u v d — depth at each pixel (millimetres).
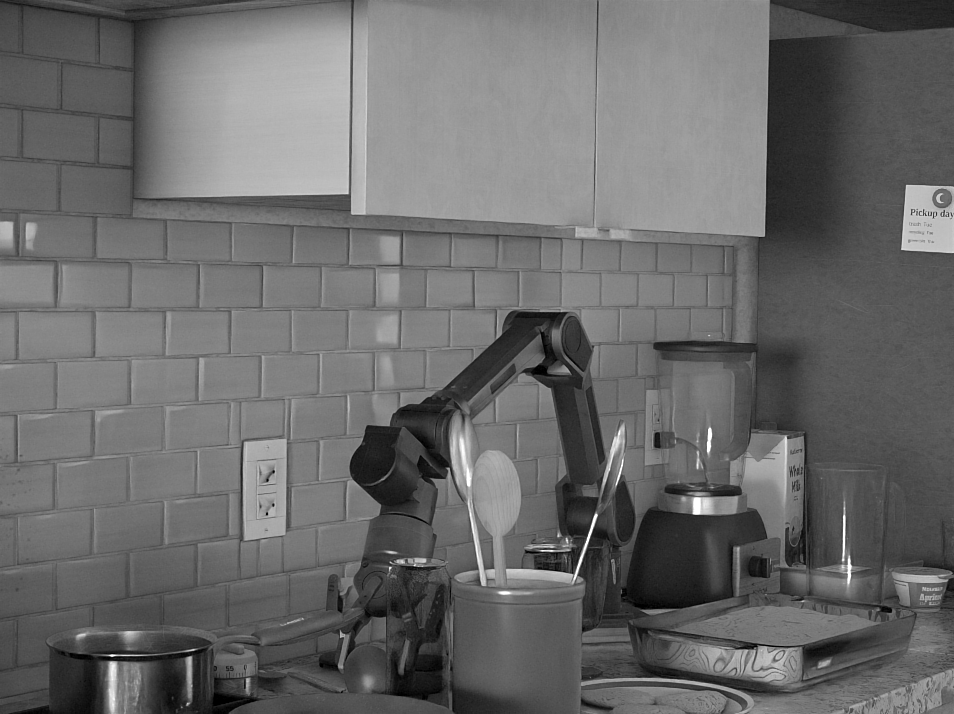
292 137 1994
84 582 2091
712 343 2746
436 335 2569
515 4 2133
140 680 1781
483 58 2089
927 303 3012
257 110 2021
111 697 1779
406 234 2512
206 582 2239
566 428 2494
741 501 2764
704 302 3126
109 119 2098
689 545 2724
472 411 2238
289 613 2356
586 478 2511
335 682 2232
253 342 2289
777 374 3167
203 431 2228
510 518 1854
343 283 2415
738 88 2534
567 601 1884
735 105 2529
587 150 2256
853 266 3084
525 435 2739
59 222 2047
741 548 2704
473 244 2627
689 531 2729
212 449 2242
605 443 2905
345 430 2428
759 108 2580
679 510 2753
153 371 2162
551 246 2775
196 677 1816
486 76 2095
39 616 2044
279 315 2324
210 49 2059
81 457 2084
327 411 2399
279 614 2341
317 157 1974
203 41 2065
